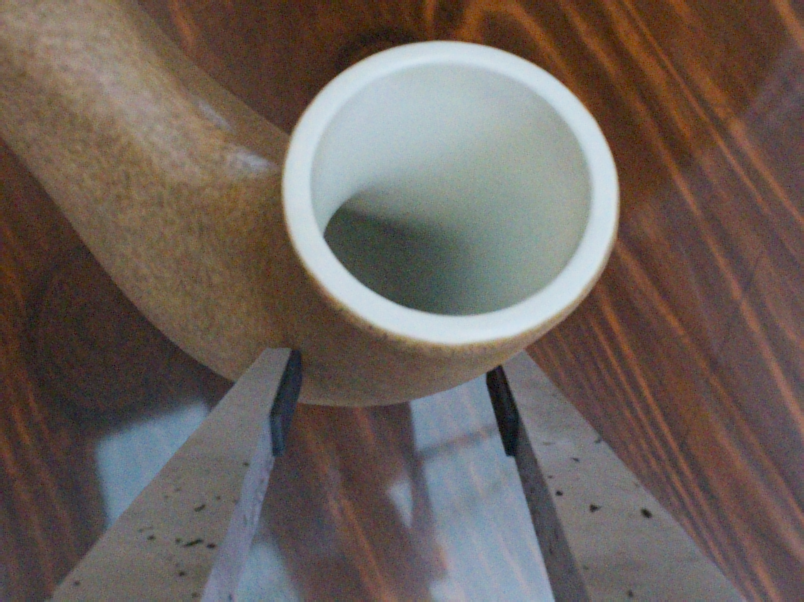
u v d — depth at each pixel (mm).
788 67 351
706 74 349
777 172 333
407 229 179
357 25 352
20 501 276
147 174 181
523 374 149
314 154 99
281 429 136
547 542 109
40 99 172
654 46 353
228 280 182
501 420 142
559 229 112
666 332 306
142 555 94
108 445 284
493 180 130
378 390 134
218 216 174
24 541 272
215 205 174
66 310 301
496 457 287
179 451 120
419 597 270
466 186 138
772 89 347
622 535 98
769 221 325
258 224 161
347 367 129
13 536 272
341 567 272
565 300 92
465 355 93
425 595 270
